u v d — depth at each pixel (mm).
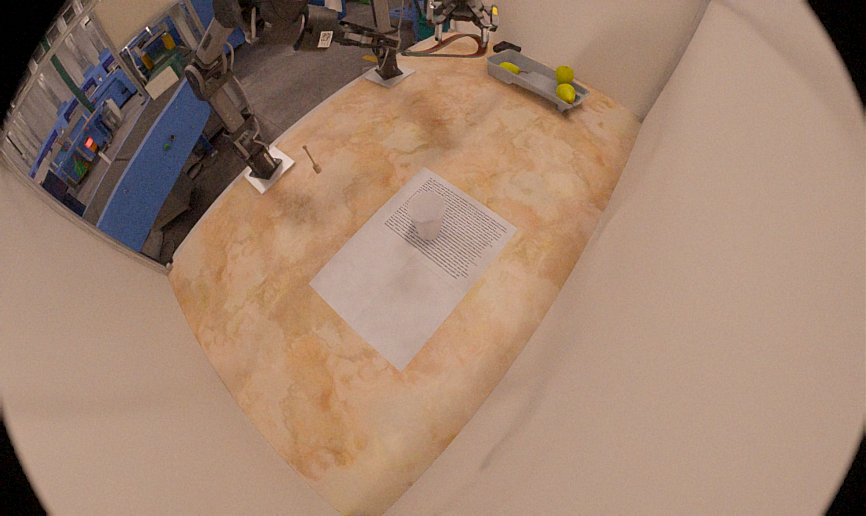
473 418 491
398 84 851
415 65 896
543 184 687
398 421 511
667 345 132
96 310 255
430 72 873
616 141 750
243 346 564
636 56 617
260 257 640
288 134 791
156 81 775
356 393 531
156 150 768
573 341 308
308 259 633
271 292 608
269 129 1828
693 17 336
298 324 581
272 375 542
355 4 2832
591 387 193
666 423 92
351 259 629
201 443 316
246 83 2180
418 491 390
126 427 185
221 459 326
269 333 574
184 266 642
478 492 220
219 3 169
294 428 502
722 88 168
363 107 812
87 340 197
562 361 297
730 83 146
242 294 608
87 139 620
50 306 125
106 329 262
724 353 80
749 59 97
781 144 64
